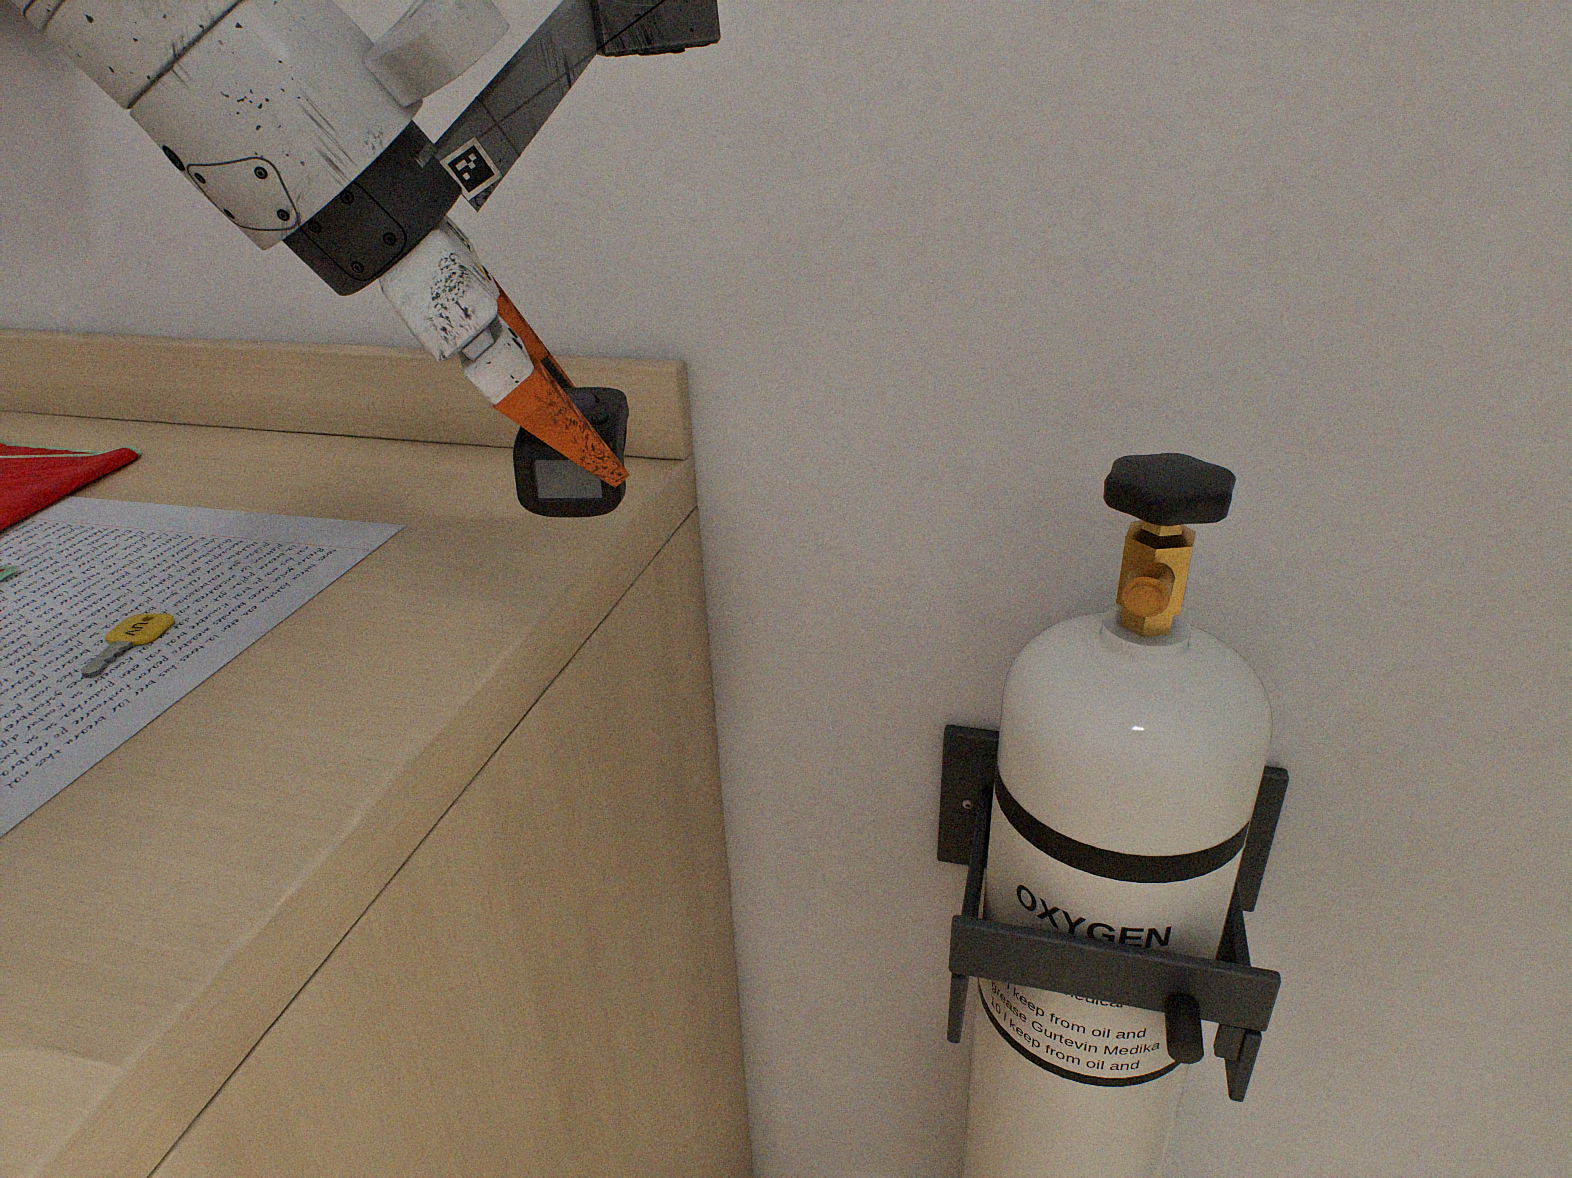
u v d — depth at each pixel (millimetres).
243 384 707
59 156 680
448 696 426
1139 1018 580
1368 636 603
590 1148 608
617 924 614
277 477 645
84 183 685
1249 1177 857
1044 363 576
